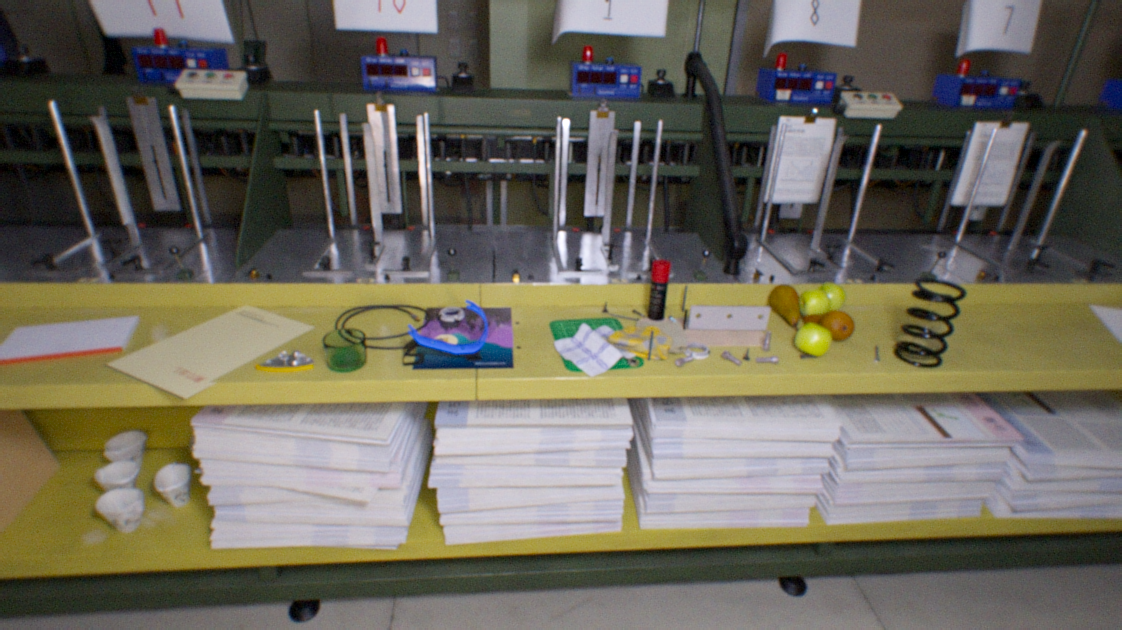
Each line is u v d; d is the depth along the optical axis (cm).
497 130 186.5
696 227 199.6
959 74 213.2
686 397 153.2
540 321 153.1
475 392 130.0
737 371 135.7
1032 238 208.5
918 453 154.7
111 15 183.9
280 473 139.8
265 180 176.9
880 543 180.3
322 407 140.8
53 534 148.3
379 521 144.0
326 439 136.1
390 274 160.0
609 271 167.8
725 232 168.3
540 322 152.6
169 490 151.5
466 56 407.4
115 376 124.3
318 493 142.7
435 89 196.2
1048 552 181.2
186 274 151.2
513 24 271.8
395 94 183.9
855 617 173.1
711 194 185.5
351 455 136.5
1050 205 219.4
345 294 154.8
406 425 146.1
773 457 151.0
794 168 198.4
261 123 174.2
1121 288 175.2
